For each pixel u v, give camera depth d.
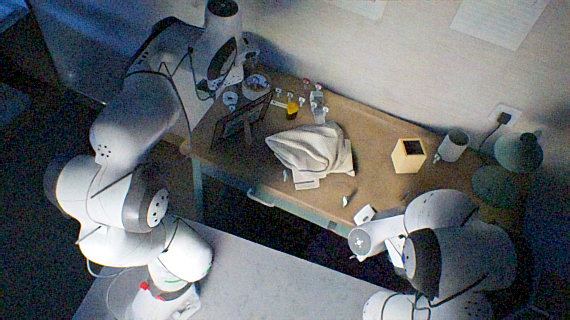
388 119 1.851
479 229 0.807
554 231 1.990
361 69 1.788
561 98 1.535
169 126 0.868
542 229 2.011
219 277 1.430
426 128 1.868
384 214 1.198
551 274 2.034
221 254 1.474
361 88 1.857
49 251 2.312
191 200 2.566
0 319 2.107
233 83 1.283
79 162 0.802
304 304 1.411
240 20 1.052
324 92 1.899
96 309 1.336
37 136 2.697
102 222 0.802
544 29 1.397
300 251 2.216
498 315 2.380
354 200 1.612
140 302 1.285
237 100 1.820
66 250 2.324
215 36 1.014
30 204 2.446
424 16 1.524
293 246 2.227
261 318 1.372
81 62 2.555
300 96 1.730
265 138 1.726
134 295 1.370
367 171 1.691
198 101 2.370
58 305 2.169
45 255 2.298
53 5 2.293
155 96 0.838
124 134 0.775
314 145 1.699
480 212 1.642
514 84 1.568
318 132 1.729
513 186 1.689
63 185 0.787
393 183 1.673
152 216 0.785
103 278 1.389
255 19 1.827
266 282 1.437
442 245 0.775
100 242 0.827
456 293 0.786
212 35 1.013
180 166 2.686
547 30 1.395
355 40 1.703
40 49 2.580
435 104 1.763
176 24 1.029
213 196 2.596
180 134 2.669
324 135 1.686
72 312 2.158
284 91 1.877
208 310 1.369
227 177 1.721
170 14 2.002
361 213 1.348
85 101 2.836
